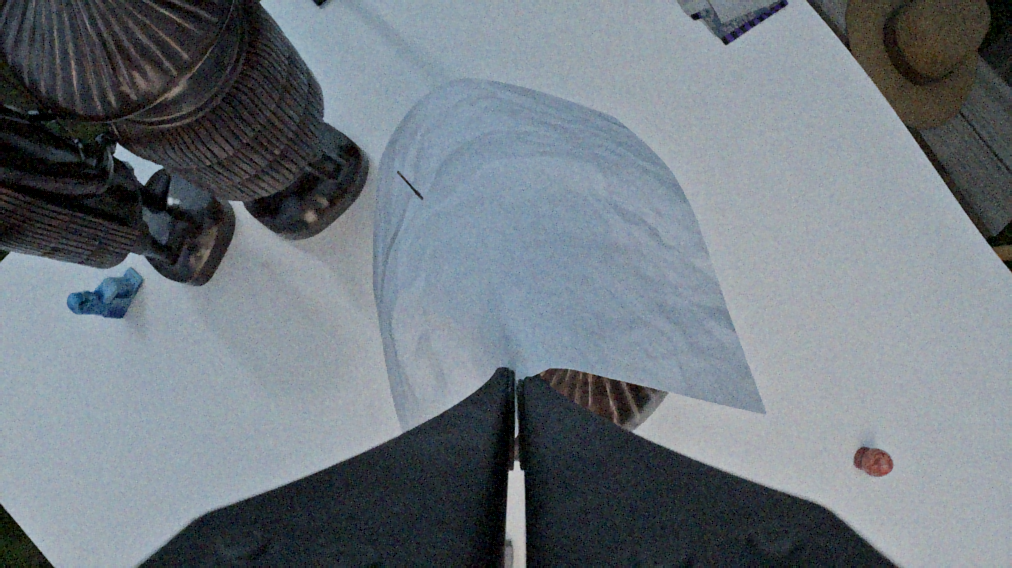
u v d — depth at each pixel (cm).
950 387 57.9
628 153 21.7
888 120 59.6
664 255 17.3
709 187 57.5
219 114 25.9
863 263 58.1
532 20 57.7
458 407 8.9
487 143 20.5
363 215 55.6
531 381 11.3
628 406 18.9
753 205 57.6
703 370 14.0
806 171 58.3
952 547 56.6
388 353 21.9
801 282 57.4
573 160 19.2
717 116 58.0
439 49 57.0
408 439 6.9
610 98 57.5
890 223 58.6
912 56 85.8
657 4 58.6
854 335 57.5
